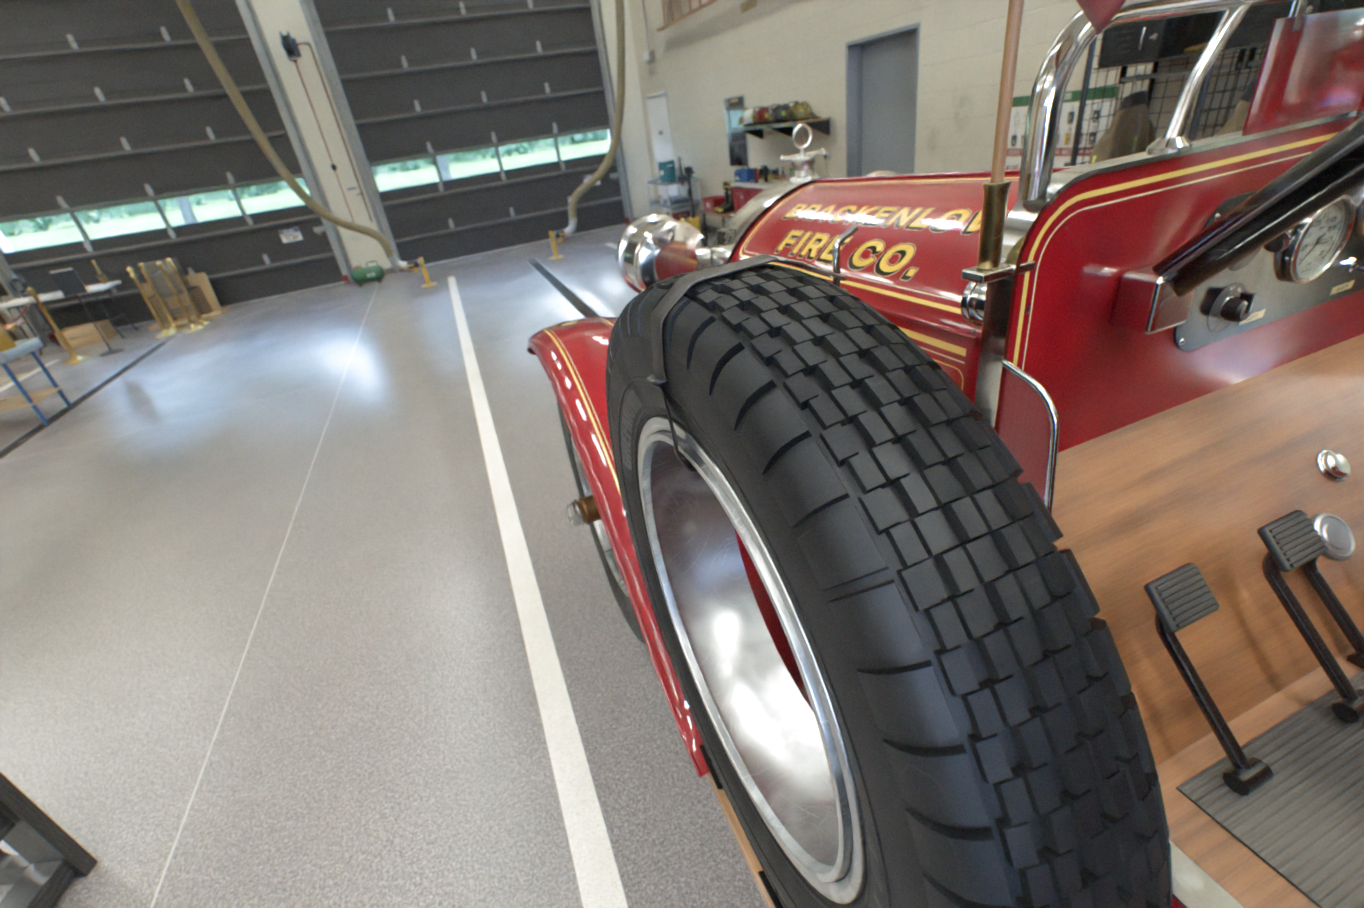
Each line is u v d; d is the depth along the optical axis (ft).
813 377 1.628
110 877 5.527
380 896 5.069
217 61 22.492
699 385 1.905
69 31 25.713
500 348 18.518
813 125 19.876
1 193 26.888
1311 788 2.096
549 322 20.357
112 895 5.379
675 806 5.423
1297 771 2.150
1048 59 1.839
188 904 5.224
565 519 9.791
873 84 18.391
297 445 13.984
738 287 1.982
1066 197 2.033
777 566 1.727
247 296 31.830
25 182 27.031
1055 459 2.136
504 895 4.950
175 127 28.142
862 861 1.872
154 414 17.475
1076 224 2.099
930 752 1.287
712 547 3.848
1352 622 2.510
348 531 10.336
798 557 1.547
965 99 14.915
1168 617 2.087
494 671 7.129
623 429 3.339
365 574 9.172
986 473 1.449
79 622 9.047
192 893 5.301
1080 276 2.211
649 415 2.875
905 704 1.297
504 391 15.238
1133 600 2.439
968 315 2.329
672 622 3.875
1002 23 13.462
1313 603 2.594
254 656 7.881
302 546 10.104
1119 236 2.204
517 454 12.060
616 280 24.570
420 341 20.516
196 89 27.893
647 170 37.156
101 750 6.844
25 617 9.349
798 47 20.442
